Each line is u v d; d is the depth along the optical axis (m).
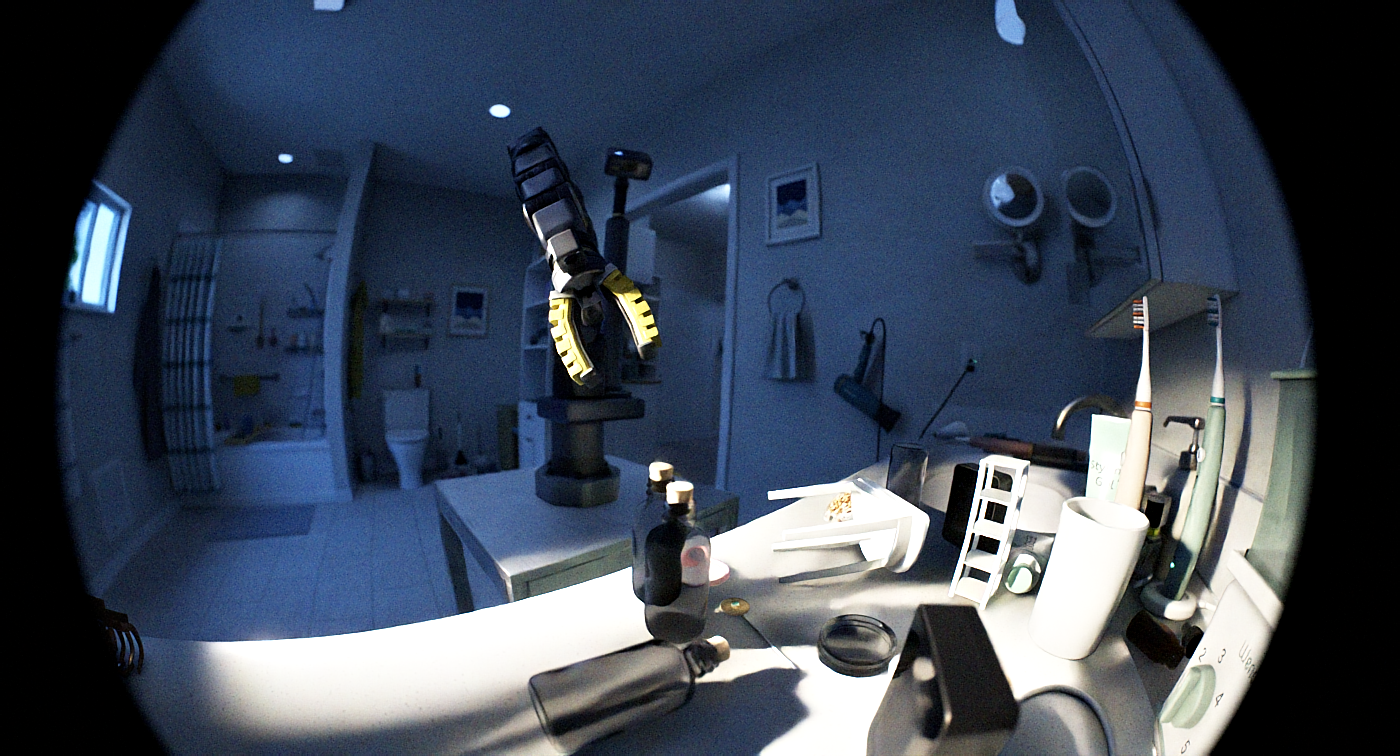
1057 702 0.095
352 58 0.964
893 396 1.173
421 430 2.707
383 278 2.640
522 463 2.786
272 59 0.610
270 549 1.156
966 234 0.938
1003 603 0.204
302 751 0.055
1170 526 0.142
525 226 3.527
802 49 1.268
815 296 1.381
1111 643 0.112
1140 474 0.143
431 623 0.183
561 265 0.275
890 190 1.112
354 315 2.237
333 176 2.083
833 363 1.340
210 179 1.003
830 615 0.230
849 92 1.154
